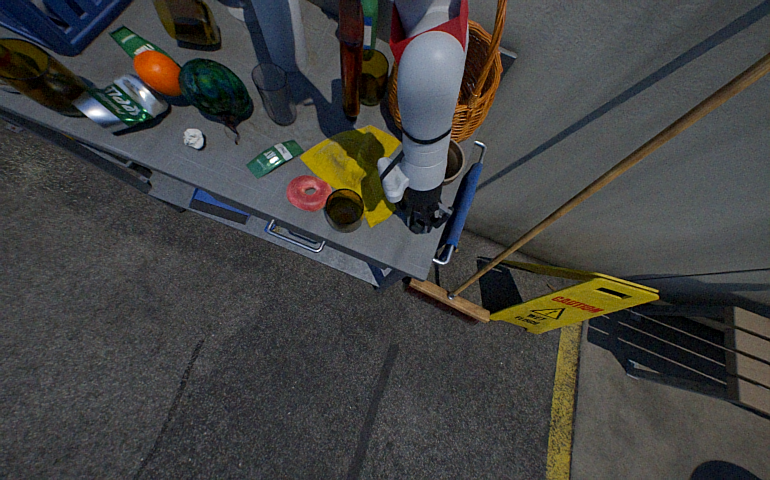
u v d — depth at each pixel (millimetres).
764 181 779
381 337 1366
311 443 1216
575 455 1352
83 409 1165
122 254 1322
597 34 600
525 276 1566
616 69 642
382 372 1324
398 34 299
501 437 1326
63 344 1212
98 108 526
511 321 1416
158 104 565
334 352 1318
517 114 804
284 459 1191
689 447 1436
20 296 1241
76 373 1191
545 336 1486
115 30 594
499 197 1187
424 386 1334
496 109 812
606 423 1410
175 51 639
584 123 767
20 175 1364
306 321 1339
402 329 1390
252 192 576
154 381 1208
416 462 1251
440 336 1408
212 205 1207
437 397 1329
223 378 1236
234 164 588
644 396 1471
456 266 1526
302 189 574
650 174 849
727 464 1440
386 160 442
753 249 1001
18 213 1321
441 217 495
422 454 1262
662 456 1407
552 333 1496
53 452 1129
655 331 1574
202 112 609
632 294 963
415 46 258
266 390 1243
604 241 1220
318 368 1291
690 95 650
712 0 527
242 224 1209
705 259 1119
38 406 1157
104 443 1146
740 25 545
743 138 700
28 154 1392
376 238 586
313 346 1313
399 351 1360
